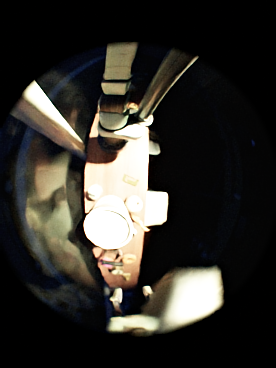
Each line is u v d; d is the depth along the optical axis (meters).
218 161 2.116
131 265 0.540
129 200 0.419
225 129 0.754
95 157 0.426
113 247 0.271
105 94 0.112
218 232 2.306
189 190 1.844
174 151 1.674
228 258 1.633
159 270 2.025
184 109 1.654
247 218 1.307
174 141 1.655
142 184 0.490
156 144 0.805
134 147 0.461
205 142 1.891
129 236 0.278
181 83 1.347
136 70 0.328
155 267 1.953
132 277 0.566
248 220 1.190
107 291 0.557
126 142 0.405
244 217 1.564
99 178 0.442
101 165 0.437
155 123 1.534
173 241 1.922
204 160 1.905
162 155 1.626
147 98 0.148
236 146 1.317
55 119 0.114
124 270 0.535
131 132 0.271
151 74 1.229
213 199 2.158
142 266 1.841
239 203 1.461
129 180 0.473
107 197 0.418
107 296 0.456
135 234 0.512
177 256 2.082
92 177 0.434
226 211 2.127
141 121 0.263
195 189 1.889
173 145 1.658
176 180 1.739
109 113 0.187
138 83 0.390
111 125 0.228
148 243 1.765
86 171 0.423
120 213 0.265
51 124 0.109
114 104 0.139
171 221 1.819
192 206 1.920
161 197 0.746
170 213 1.787
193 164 1.813
